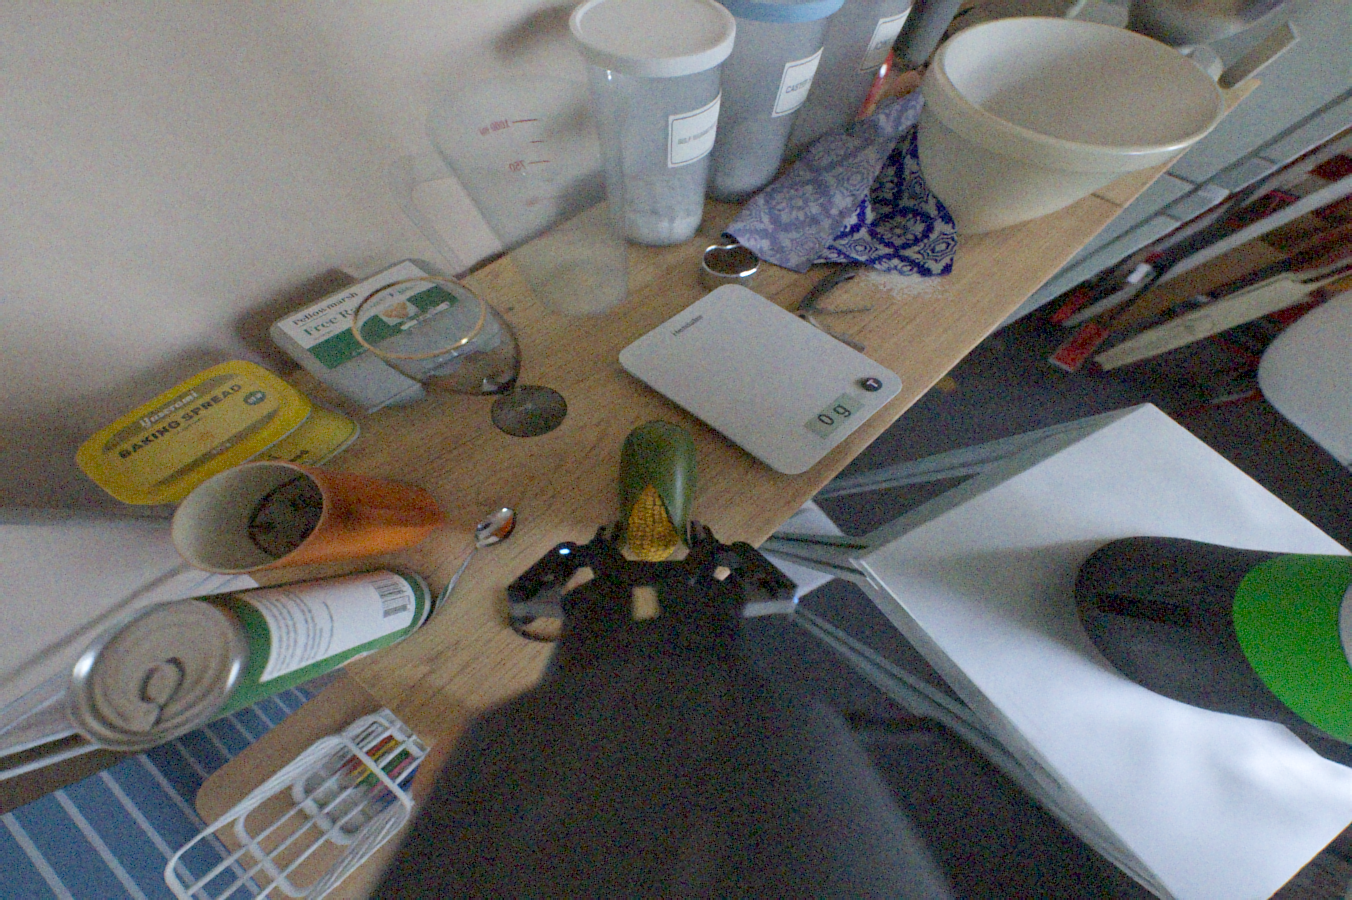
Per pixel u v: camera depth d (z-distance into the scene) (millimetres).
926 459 538
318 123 214
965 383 1337
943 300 344
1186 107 281
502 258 349
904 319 336
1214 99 268
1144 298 1281
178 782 481
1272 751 223
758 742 54
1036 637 240
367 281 251
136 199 192
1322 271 873
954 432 1273
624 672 65
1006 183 288
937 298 345
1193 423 1305
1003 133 255
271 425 224
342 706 445
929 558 255
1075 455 283
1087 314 1346
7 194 168
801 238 354
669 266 350
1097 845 244
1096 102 321
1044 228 377
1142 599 227
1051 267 360
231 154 201
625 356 296
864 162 325
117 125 172
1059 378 1353
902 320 335
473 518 269
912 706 413
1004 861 902
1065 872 897
